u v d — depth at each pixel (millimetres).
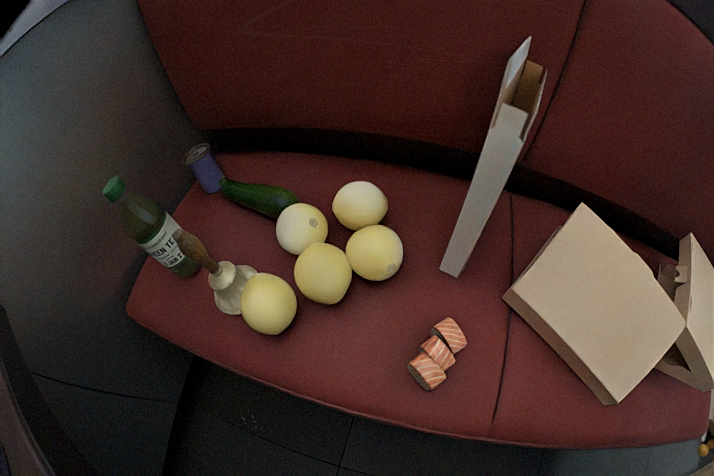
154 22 198
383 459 676
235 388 762
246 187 422
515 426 306
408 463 668
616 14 100
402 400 327
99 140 263
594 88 205
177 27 219
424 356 308
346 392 335
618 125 229
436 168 504
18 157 110
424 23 217
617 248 260
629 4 75
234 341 362
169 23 208
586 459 613
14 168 110
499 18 182
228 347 360
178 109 412
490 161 203
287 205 393
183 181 513
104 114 248
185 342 371
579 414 299
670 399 277
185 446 674
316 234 360
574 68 198
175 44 251
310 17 229
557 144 308
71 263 277
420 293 381
